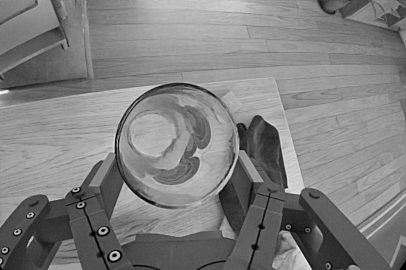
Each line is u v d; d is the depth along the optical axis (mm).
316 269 78
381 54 2183
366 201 1617
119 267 51
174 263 61
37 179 311
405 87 2234
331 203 86
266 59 1522
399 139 1979
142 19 1256
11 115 314
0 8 574
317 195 89
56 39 956
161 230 360
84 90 1067
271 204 86
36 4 669
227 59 1405
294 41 1669
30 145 317
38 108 331
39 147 321
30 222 69
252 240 63
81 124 350
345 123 1690
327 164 1530
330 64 1778
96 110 363
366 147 1737
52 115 337
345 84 1795
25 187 303
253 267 53
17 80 960
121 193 351
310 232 93
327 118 1623
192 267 60
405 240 1765
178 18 1342
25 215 71
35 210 75
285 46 1620
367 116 1827
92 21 1149
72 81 1052
